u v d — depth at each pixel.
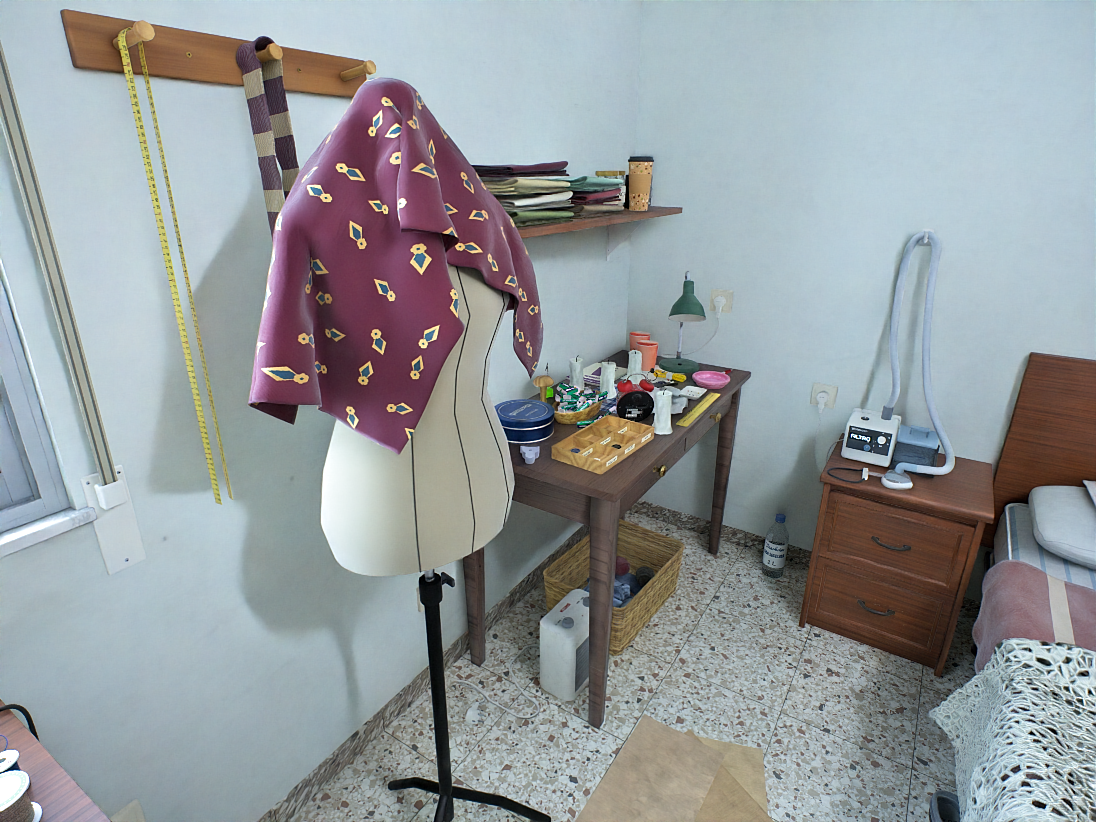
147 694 1.132
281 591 1.340
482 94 1.564
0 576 0.908
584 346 2.278
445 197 0.882
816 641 2.047
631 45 2.138
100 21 0.865
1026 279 1.802
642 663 1.953
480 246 0.881
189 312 1.062
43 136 0.851
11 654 0.939
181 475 1.105
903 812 1.507
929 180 1.856
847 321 2.093
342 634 1.521
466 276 0.877
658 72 2.185
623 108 2.177
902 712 1.782
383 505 0.922
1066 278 1.753
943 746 1.679
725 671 1.924
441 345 0.812
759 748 1.670
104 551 1.015
